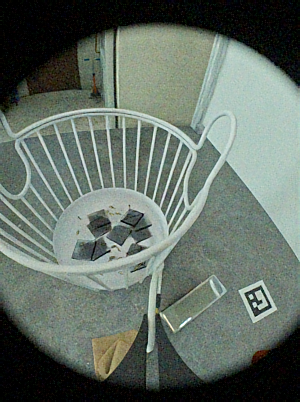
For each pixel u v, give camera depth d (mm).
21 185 480
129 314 322
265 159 507
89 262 369
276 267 422
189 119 1028
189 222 162
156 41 632
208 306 328
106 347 274
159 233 426
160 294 353
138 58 679
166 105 913
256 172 552
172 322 302
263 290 380
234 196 565
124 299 338
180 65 748
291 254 452
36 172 520
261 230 492
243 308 351
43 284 330
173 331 292
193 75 805
